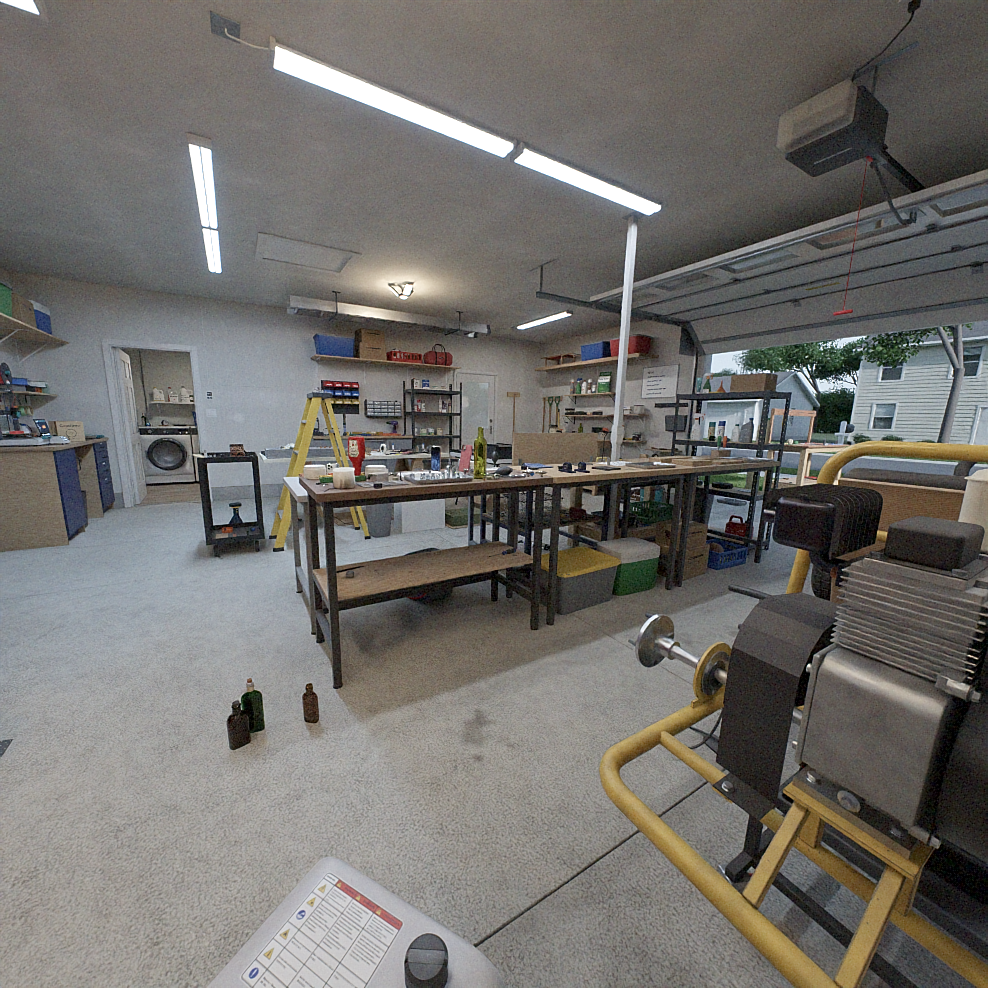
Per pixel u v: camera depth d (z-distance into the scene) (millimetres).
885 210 2415
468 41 1670
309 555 2258
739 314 4696
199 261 4150
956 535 412
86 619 2457
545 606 2750
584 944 973
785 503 524
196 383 5537
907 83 1818
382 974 638
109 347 5050
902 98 1903
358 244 3684
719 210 2968
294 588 2964
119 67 1815
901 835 449
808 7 1497
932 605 424
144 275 4594
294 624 2453
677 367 5840
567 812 1305
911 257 3076
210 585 2986
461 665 2078
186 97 1988
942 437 15945
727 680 605
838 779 469
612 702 1824
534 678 1984
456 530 4584
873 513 528
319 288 4979
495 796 1357
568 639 2344
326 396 3791
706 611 2723
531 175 2592
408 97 1959
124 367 5529
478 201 2917
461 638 2334
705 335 5205
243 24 1608
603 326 6707
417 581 2042
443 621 2526
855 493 507
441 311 5960
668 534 3314
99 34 1655
